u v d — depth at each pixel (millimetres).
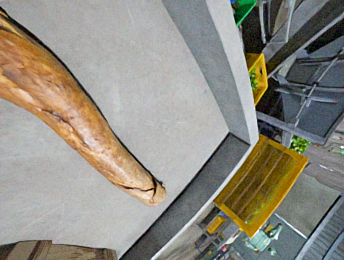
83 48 121
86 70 132
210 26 131
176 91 218
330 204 4475
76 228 212
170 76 199
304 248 4270
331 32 1597
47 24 101
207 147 339
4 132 113
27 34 98
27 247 169
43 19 99
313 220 4502
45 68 89
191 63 209
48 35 103
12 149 121
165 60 183
